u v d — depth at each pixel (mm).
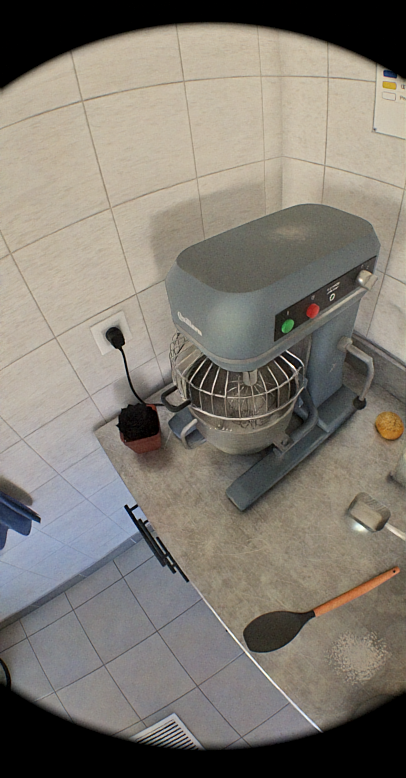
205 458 758
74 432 823
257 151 648
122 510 1221
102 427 845
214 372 736
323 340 594
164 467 753
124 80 403
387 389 815
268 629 507
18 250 486
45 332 612
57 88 355
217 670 1084
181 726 924
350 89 456
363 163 548
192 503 690
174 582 1349
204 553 618
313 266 404
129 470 756
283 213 515
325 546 598
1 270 486
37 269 528
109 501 1124
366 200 597
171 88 455
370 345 799
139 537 1457
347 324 602
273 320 398
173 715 959
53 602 1303
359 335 835
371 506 629
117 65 378
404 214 545
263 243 446
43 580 1171
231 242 457
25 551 981
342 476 689
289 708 942
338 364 696
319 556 587
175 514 677
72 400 758
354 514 629
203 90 487
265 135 630
